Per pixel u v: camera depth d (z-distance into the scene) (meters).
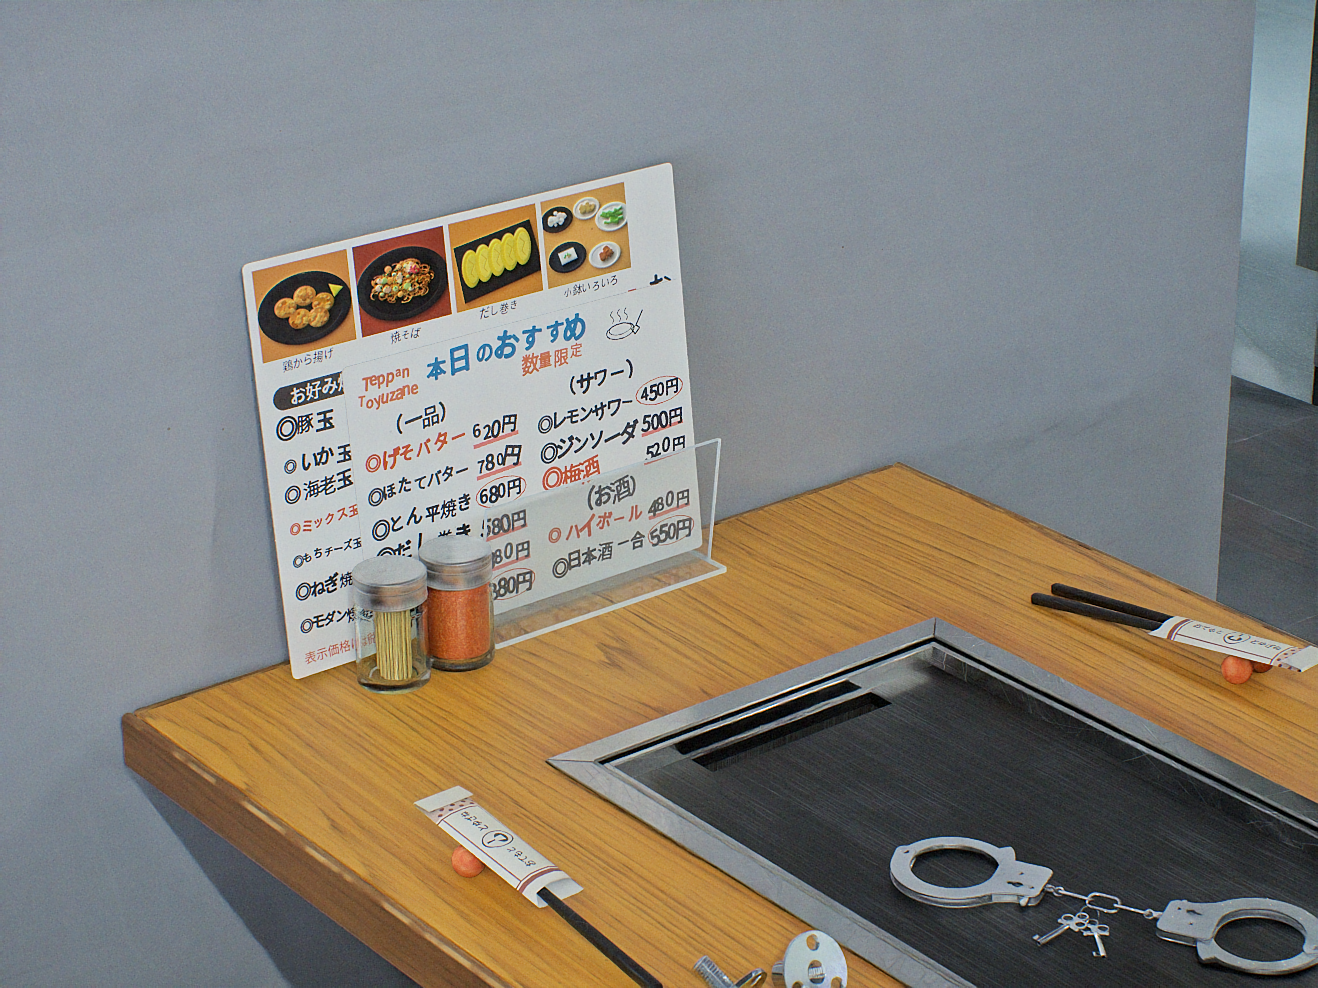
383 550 2.200
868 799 2.050
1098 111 2.576
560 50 2.212
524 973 1.831
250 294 2.094
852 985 1.816
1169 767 2.061
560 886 1.897
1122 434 2.720
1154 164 2.639
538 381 2.255
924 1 2.416
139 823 2.190
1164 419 2.750
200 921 2.250
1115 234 2.635
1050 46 2.518
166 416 2.100
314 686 2.178
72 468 2.066
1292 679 2.175
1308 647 2.151
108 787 2.164
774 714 2.146
